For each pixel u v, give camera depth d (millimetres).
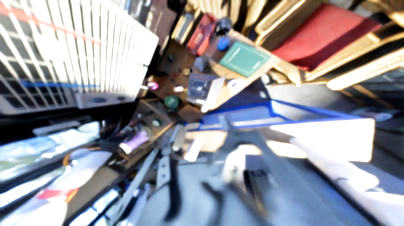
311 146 358
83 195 1430
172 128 1880
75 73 216
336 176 256
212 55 401
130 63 290
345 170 255
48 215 167
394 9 342
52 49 169
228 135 71
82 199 1397
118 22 193
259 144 54
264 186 1321
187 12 330
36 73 186
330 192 1266
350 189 227
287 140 450
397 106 569
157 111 584
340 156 399
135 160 2184
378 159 905
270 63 345
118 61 260
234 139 65
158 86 596
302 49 437
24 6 126
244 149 574
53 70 198
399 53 297
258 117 906
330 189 1245
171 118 618
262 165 1478
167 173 60
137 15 267
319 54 426
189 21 340
